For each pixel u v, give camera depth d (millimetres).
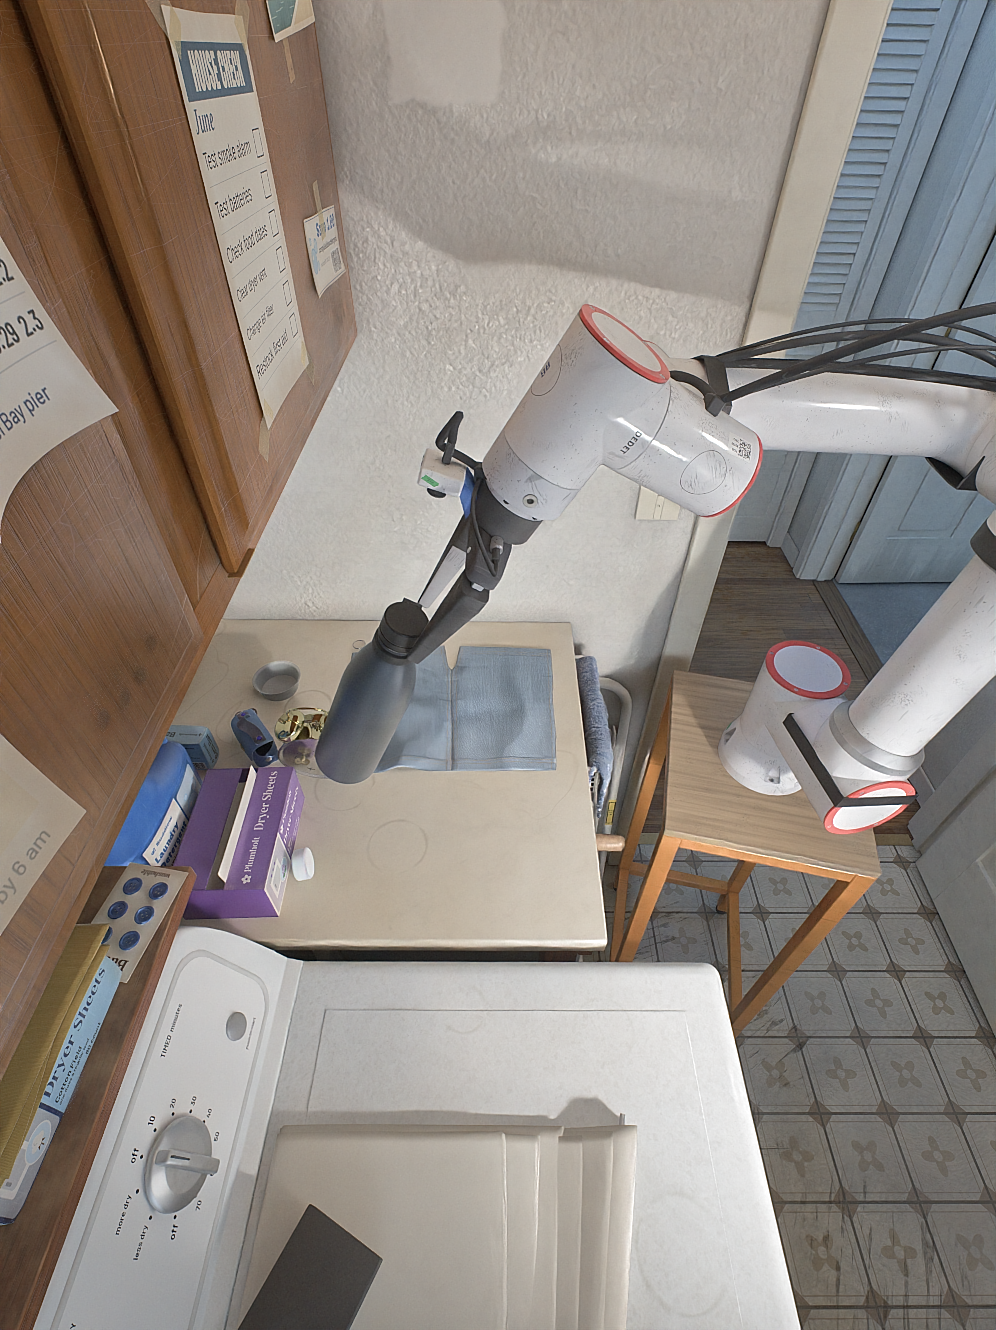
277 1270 546
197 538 406
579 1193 607
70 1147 457
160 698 326
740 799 1011
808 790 853
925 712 723
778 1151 1382
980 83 1795
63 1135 462
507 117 704
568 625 1209
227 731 1015
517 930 798
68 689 255
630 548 1101
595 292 825
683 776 1040
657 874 1063
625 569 1132
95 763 272
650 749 1471
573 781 958
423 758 971
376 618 1210
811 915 1085
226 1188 596
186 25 343
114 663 285
